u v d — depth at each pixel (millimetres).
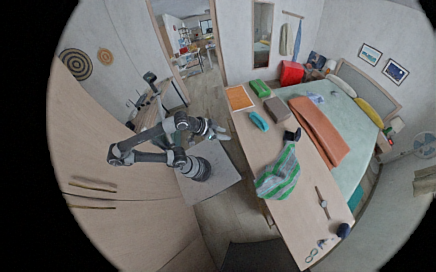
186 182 465
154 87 405
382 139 571
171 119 212
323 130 686
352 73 1079
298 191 323
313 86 1189
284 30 1196
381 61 482
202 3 1664
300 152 453
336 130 654
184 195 403
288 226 215
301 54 1838
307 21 1181
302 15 1070
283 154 446
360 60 848
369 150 488
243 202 783
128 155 137
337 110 880
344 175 433
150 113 685
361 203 421
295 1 839
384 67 463
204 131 288
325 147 565
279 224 229
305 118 763
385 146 506
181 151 323
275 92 1047
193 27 3310
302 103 890
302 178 362
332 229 144
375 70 641
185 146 1212
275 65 1884
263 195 317
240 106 669
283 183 332
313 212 237
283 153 449
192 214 555
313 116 790
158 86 1044
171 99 1501
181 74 2894
